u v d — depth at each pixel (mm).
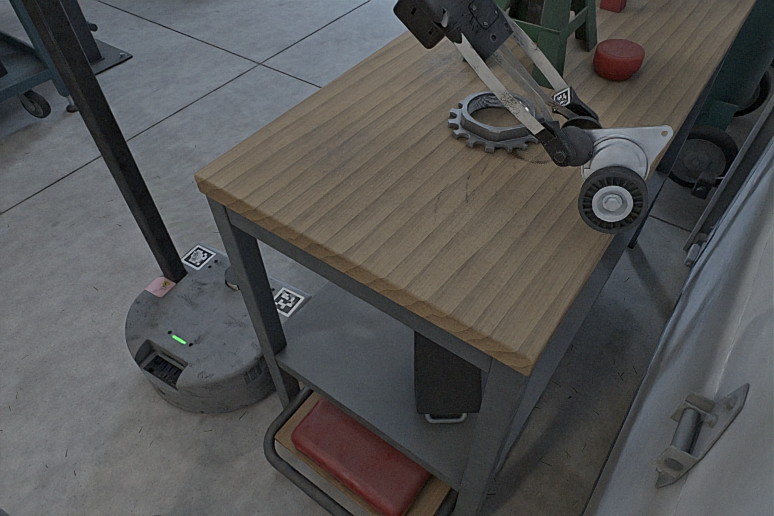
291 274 1404
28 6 738
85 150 1794
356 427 959
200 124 1884
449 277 530
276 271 1412
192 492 1033
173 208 1588
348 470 909
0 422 1139
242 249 732
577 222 579
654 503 502
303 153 673
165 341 1079
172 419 1136
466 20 456
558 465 1053
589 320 1285
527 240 563
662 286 1351
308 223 587
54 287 1390
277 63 2169
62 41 775
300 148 680
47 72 1824
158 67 2167
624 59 742
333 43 2276
